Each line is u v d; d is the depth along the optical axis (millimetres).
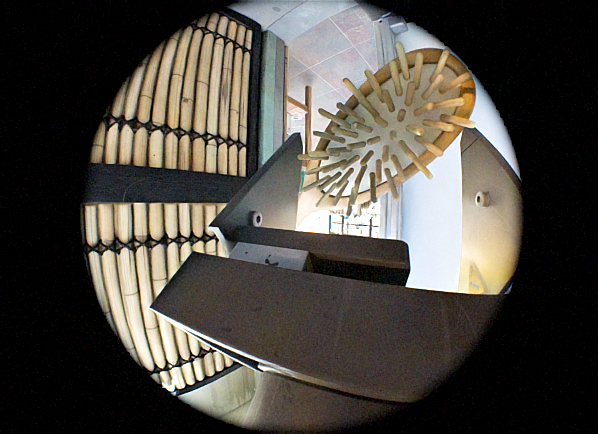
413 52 76
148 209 711
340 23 995
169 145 739
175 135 749
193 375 816
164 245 743
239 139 983
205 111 838
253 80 1000
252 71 991
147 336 697
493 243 57
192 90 783
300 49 1239
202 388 941
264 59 1069
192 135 822
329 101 1974
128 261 644
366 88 92
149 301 697
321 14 928
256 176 77
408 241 212
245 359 72
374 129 96
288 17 955
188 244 816
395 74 72
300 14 932
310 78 1585
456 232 180
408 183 210
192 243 827
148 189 685
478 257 66
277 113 1152
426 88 79
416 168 95
